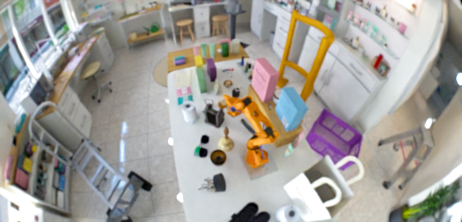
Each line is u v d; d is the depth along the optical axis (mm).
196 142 810
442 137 759
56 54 1412
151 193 1279
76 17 1762
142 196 1250
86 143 1258
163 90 2127
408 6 509
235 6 2194
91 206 1079
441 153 584
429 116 1823
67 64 1468
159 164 1471
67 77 1239
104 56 2244
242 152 765
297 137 740
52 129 1090
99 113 1866
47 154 942
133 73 2410
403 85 919
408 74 823
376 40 1110
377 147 1513
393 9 716
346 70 1432
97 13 2150
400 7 615
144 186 1144
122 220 917
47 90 1078
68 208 951
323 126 1745
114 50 2967
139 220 1098
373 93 1209
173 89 1055
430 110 1968
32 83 749
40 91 975
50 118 988
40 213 480
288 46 1749
